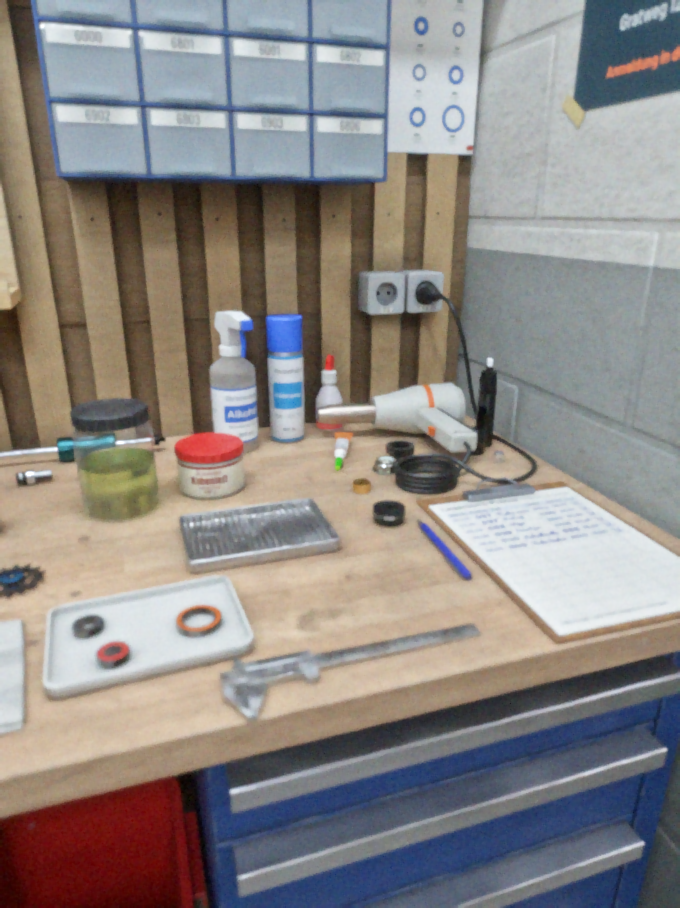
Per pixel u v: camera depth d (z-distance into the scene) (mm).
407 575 683
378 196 1073
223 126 833
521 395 1057
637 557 710
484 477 895
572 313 913
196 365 1095
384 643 568
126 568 695
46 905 919
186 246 1022
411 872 684
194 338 1079
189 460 842
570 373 932
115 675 517
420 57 1017
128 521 800
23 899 874
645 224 771
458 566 685
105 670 536
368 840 595
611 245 826
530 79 944
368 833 600
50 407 1028
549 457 1002
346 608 626
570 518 800
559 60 879
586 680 647
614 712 697
